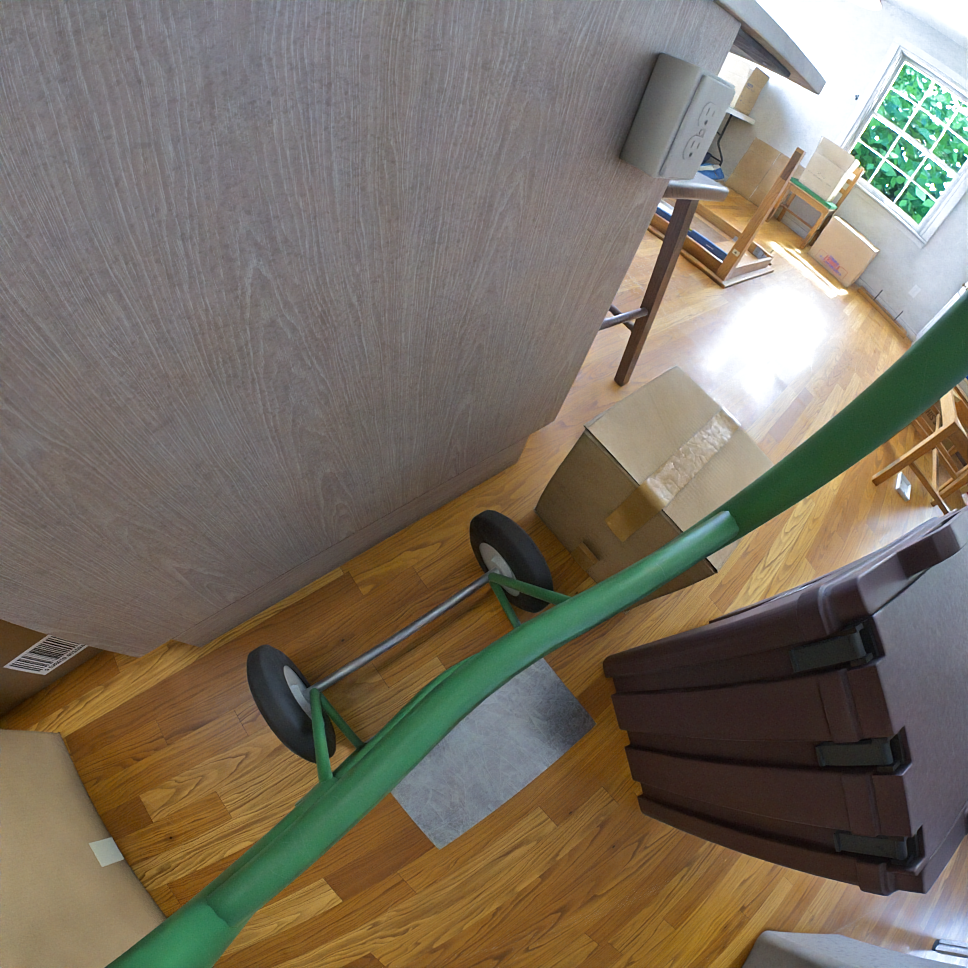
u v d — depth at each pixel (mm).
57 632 290
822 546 1015
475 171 275
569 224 396
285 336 291
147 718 491
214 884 93
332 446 447
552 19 183
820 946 325
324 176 208
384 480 595
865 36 1337
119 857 317
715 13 215
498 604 767
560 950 422
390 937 397
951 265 1890
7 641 305
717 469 637
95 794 371
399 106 195
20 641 329
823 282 2328
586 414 1062
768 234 2529
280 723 422
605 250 477
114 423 223
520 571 622
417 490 703
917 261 2133
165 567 379
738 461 658
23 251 102
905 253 2191
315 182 207
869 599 264
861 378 1671
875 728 221
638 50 234
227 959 284
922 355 105
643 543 637
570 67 227
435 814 540
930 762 189
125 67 80
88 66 66
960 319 87
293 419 370
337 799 117
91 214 122
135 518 299
